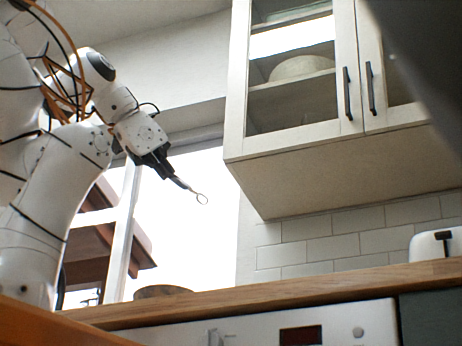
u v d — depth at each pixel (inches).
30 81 48.20
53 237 45.44
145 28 113.28
